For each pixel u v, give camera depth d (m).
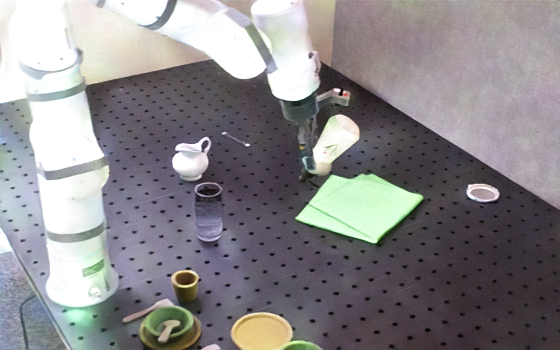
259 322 1.758
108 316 1.765
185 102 2.664
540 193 2.694
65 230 1.699
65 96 1.478
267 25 1.534
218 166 2.323
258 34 1.516
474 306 1.836
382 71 3.224
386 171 2.332
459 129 2.940
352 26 3.309
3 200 2.136
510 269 1.958
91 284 1.785
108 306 1.793
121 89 2.731
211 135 2.479
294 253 1.983
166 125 2.524
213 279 1.886
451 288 1.888
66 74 1.466
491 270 1.952
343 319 1.783
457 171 2.345
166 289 1.850
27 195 2.161
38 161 1.660
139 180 2.244
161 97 2.690
